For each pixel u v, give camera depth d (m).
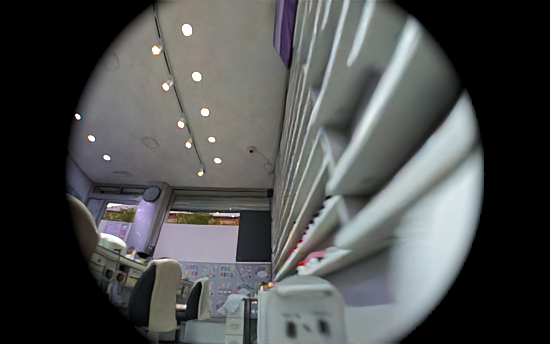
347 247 0.314
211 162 2.919
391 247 0.325
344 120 0.516
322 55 0.578
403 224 0.231
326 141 0.504
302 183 0.784
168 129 2.347
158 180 3.303
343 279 0.512
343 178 0.346
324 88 0.441
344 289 0.500
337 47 0.360
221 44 1.565
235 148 2.672
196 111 2.145
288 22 1.090
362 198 0.401
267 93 1.987
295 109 1.016
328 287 0.325
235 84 1.893
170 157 2.797
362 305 0.399
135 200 3.227
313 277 0.367
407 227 0.243
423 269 0.076
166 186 3.385
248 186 3.520
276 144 2.621
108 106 1.985
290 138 1.192
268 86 1.922
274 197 2.332
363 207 0.387
